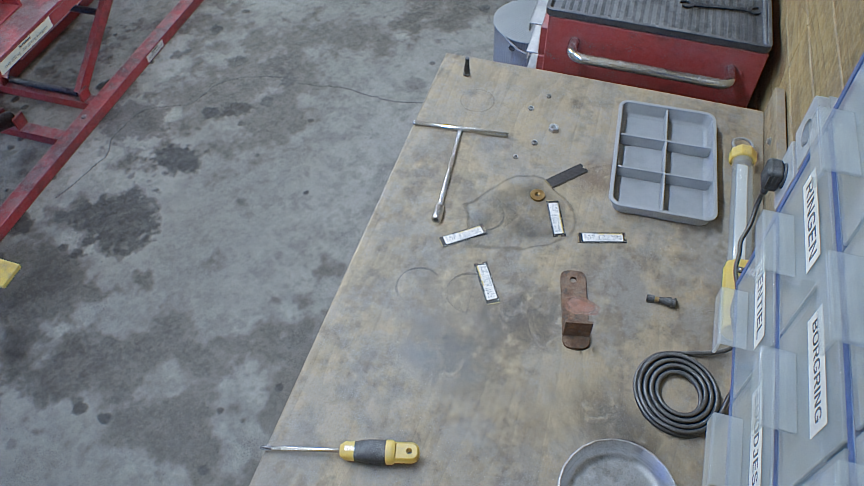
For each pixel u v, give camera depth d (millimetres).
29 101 2735
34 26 2207
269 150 2545
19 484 1800
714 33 1398
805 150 919
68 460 1841
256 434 1885
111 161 2523
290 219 2345
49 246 2287
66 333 2082
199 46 2930
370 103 2693
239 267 2226
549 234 1172
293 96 2725
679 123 1330
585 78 1417
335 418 978
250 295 2160
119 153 2547
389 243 1165
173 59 2880
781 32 1447
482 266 1132
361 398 996
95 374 1998
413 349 1043
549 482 919
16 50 2159
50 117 2675
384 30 2977
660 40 1419
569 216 1196
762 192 1026
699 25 1414
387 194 1232
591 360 1028
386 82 2768
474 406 987
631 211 1186
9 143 2590
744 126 1328
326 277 2199
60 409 1931
